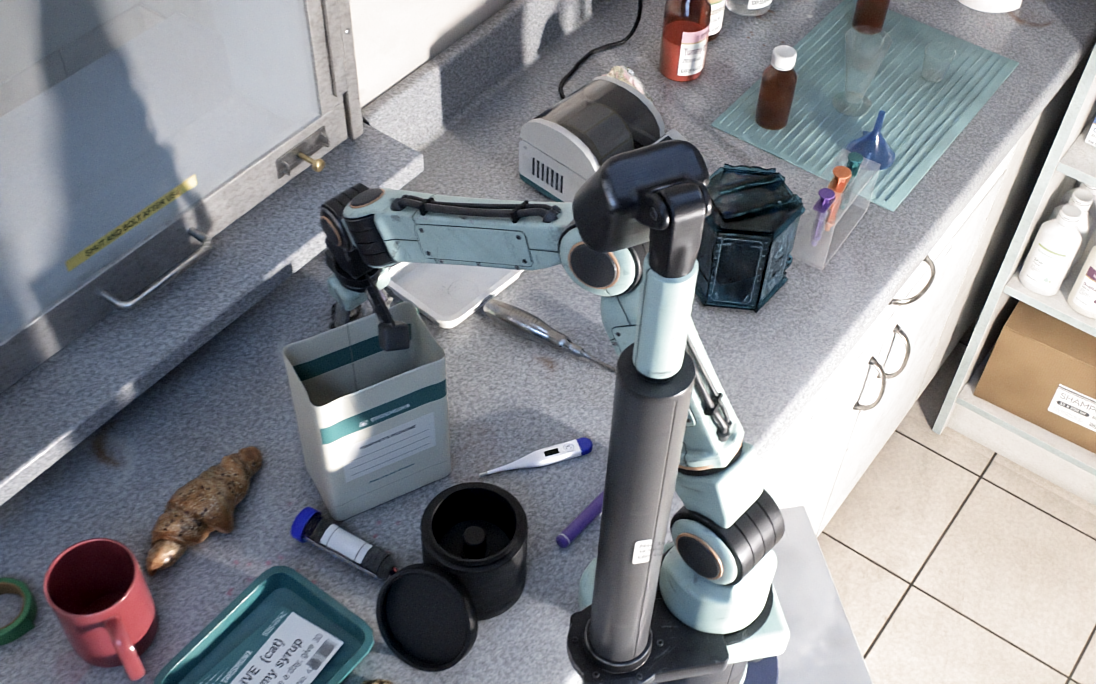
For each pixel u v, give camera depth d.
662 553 1.000
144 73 1.599
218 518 1.248
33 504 1.290
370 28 1.503
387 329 1.143
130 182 1.466
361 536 1.277
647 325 0.792
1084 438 2.339
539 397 1.401
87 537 1.267
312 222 1.431
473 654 1.196
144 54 1.625
